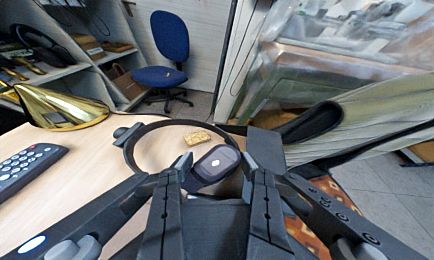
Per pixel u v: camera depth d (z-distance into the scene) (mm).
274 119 657
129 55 1052
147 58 1265
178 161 97
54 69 573
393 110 152
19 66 548
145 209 136
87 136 200
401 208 886
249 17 437
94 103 218
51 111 174
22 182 136
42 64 589
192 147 209
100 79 755
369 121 169
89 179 156
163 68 1077
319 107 232
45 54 521
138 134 175
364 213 822
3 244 110
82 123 199
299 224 341
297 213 61
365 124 176
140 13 912
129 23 981
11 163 140
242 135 246
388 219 817
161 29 845
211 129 232
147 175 70
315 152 298
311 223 53
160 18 789
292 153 298
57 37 554
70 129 195
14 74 454
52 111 174
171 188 53
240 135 248
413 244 734
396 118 168
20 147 172
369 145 306
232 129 228
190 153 109
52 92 174
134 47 979
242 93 749
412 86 141
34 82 490
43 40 574
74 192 145
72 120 190
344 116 172
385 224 792
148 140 211
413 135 229
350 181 987
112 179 160
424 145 1128
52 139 187
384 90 155
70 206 135
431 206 933
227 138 213
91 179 157
